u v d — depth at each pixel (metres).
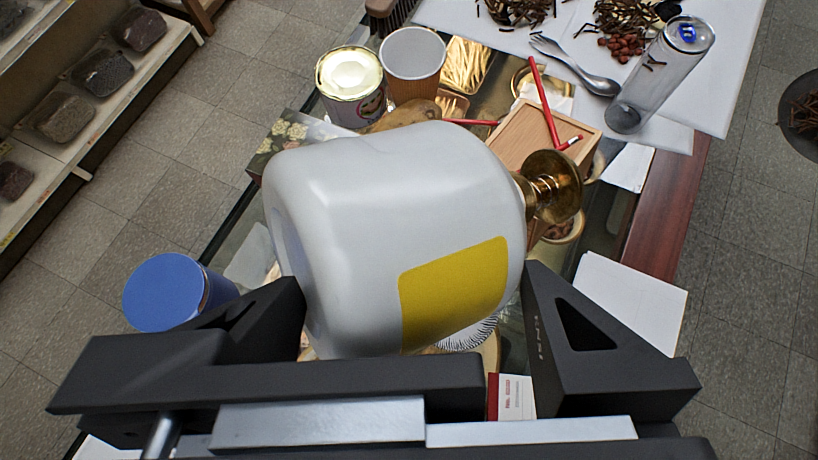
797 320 1.395
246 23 1.944
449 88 0.824
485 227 0.118
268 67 1.847
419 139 0.125
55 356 1.425
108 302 1.487
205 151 1.701
